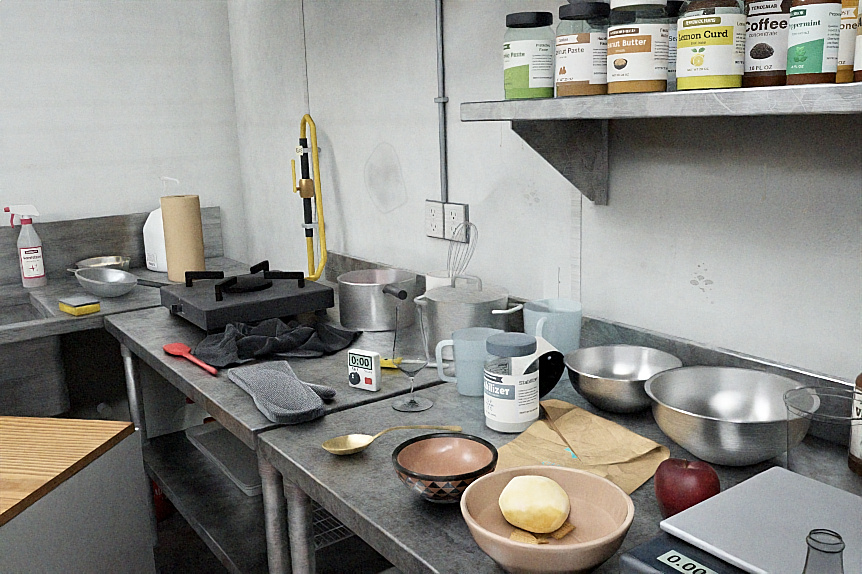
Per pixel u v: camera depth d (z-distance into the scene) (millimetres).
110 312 2229
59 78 2699
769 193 1288
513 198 1808
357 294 1927
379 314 1928
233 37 2989
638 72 1191
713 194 1374
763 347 1338
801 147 1232
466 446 1132
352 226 2446
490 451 1092
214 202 3082
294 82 2627
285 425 1383
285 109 2713
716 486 946
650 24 1176
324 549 1672
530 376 1276
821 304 1243
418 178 2111
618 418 1343
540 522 920
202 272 2152
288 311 2035
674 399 1283
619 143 1529
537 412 1305
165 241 2623
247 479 1973
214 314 1920
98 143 2803
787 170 1257
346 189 2443
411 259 2198
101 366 2928
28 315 2560
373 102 2241
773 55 1143
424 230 2124
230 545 1699
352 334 1862
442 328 1682
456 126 1943
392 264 2285
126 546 1690
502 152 1816
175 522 2529
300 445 1274
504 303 1699
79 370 2885
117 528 1656
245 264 2907
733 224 1351
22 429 1692
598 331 1602
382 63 2173
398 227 2229
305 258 2755
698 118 1377
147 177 2920
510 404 1278
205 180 3048
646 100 1118
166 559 2242
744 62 1177
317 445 1272
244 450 2148
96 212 2835
